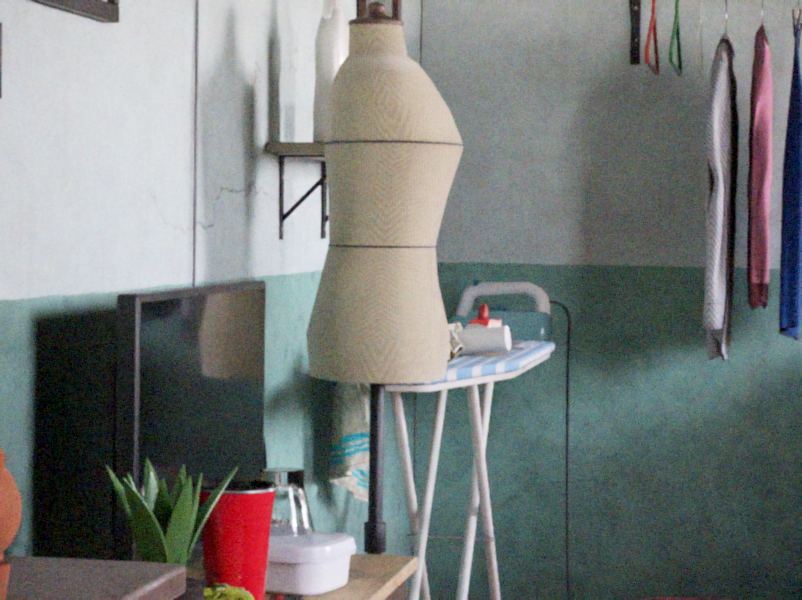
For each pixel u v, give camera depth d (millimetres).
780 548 5026
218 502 2475
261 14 3584
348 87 3294
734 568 5047
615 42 5059
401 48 3392
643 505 5082
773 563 5030
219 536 2481
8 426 2438
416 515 4304
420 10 5138
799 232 4504
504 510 5151
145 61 2936
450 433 5168
